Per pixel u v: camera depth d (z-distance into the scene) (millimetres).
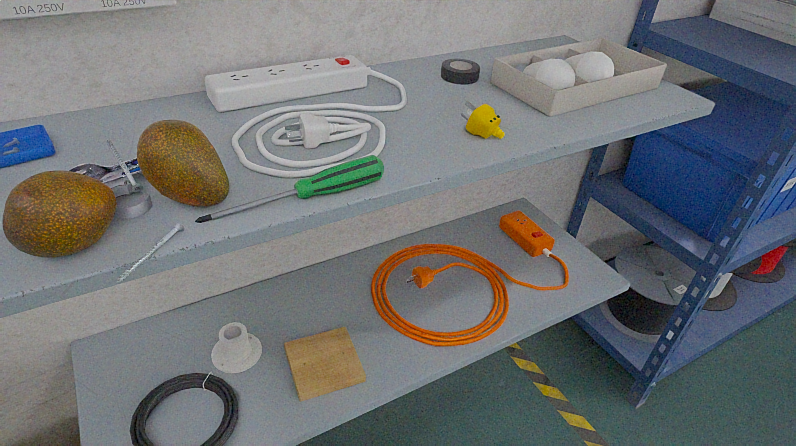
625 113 769
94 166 548
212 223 513
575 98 751
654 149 1239
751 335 1671
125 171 550
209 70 737
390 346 905
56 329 850
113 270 458
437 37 898
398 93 778
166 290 915
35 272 447
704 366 1562
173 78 719
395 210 1092
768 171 970
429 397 1424
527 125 720
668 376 1526
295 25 762
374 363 875
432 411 1391
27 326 821
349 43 822
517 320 970
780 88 919
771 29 1104
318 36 790
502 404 1420
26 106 650
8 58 613
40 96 652
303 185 541
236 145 618
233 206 537
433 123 708
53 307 825
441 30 894
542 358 1550
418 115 725
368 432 1333
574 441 1347
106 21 642
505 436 1346
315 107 714
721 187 1122
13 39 606
